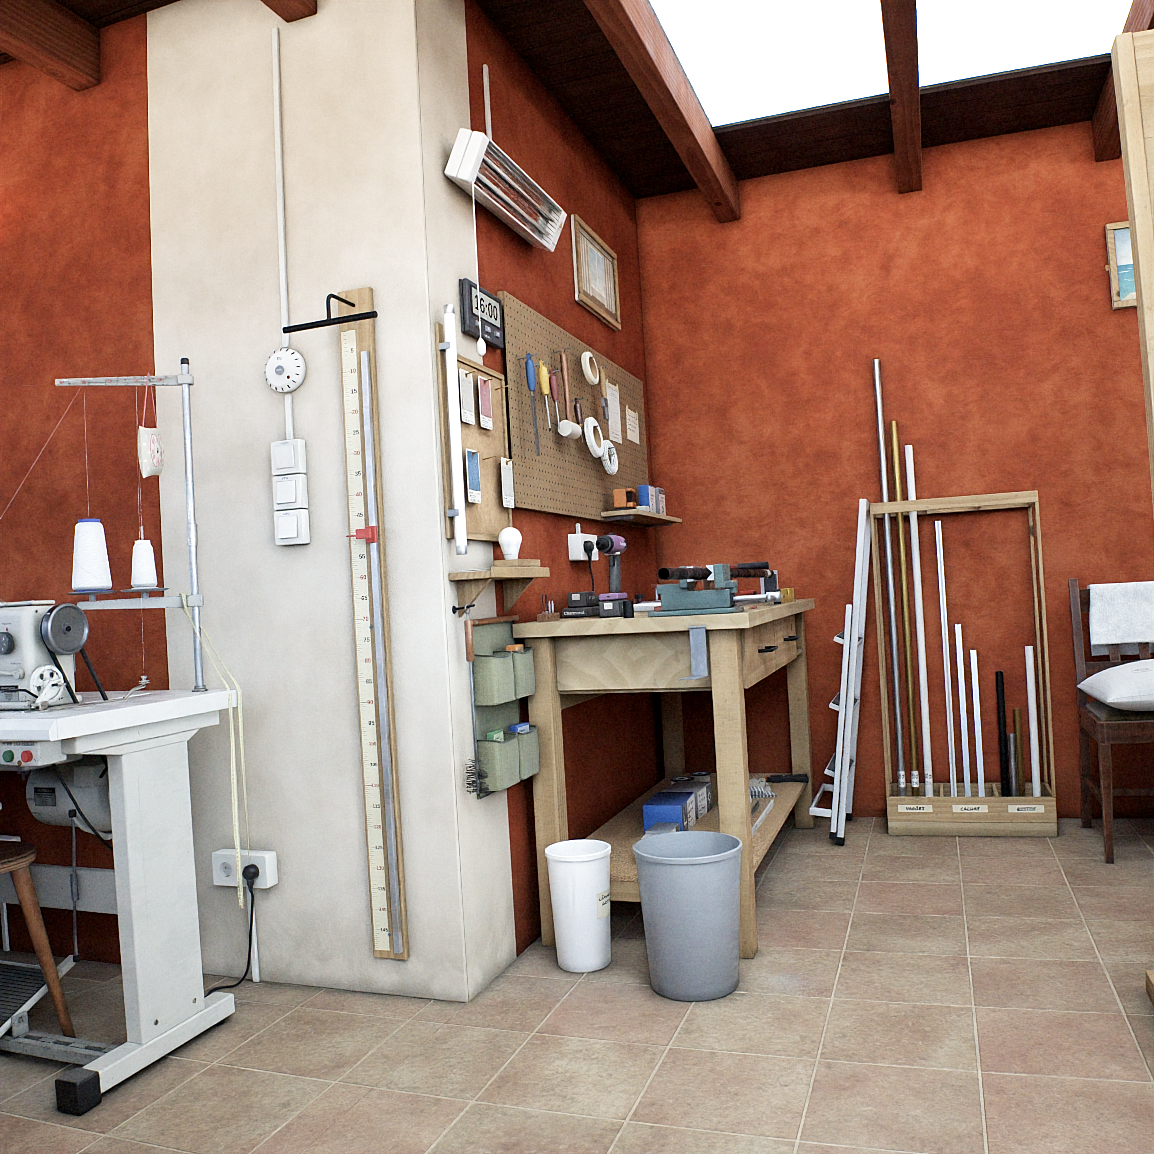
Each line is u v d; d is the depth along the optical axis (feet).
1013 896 9.276
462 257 8.360
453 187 8.268
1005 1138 5.248
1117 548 11.826
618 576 9.288
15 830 9.196
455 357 7.775
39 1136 5.782
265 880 8.062
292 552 8.123
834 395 12.954
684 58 10.295
